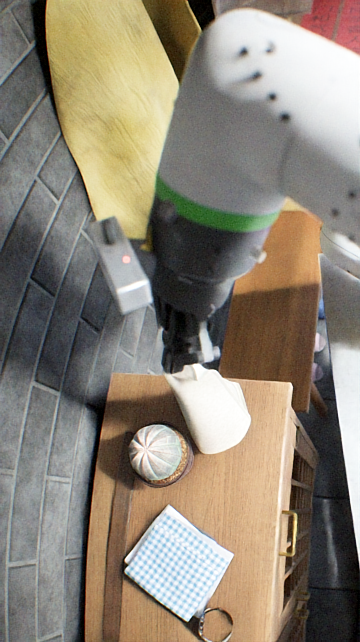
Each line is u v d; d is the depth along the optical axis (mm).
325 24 1307
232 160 222
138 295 267
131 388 705
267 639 608
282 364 1259
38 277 504
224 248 281
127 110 506
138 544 624
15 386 482
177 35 525
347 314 868
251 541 648
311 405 1683
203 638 584
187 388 486
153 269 297
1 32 272
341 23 1311
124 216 703
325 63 178
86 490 677
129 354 830
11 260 439
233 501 663
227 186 237
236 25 174
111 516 646
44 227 495
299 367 1258
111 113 493
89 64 402
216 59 178
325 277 889
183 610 596
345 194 202
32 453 526
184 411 538
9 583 451
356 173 191
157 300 395
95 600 607
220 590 626
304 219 1397
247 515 658
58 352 580
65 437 612
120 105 490
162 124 595
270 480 674
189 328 358
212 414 568
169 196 245
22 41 314
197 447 683
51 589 549
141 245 283
